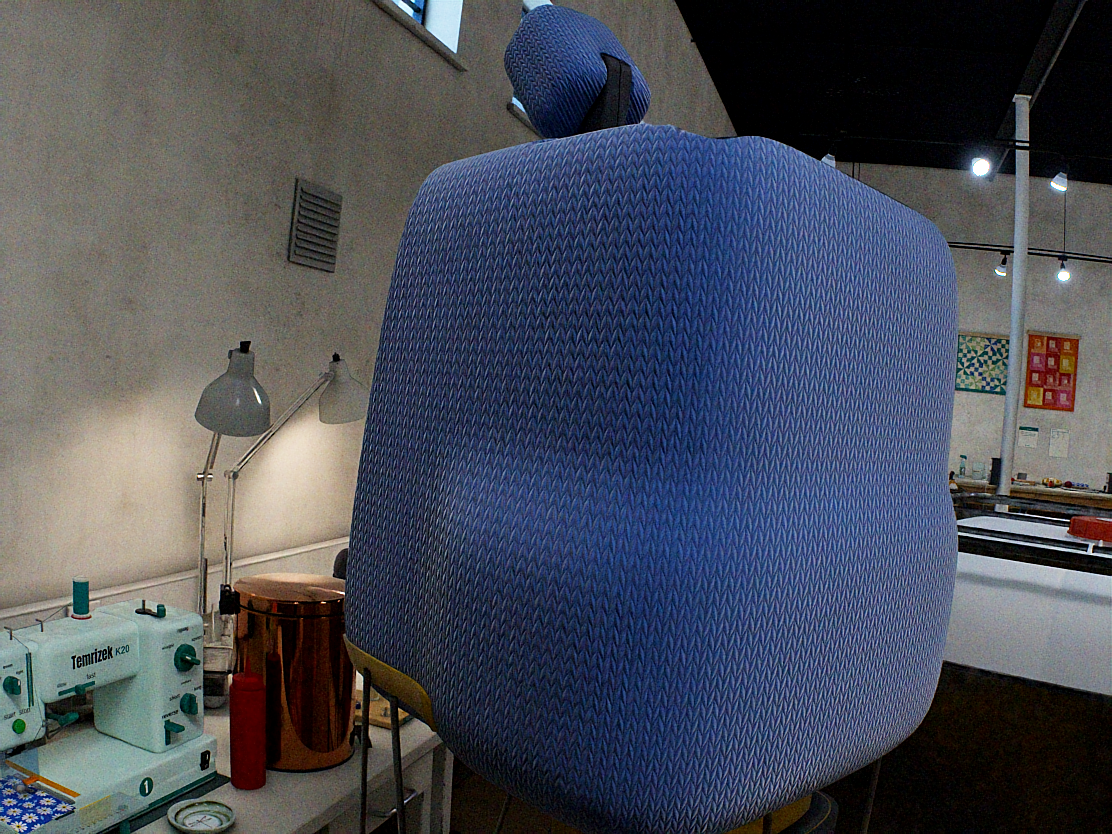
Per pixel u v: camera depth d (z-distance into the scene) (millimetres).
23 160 1346
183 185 1753
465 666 588
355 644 764
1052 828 1301
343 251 2380
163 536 1818
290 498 2268
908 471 663
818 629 562
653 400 519
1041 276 8601
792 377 543
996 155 7915
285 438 2223
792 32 6033
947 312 693
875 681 629
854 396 596
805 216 543
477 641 578
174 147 1707
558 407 568
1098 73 5671
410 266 701
